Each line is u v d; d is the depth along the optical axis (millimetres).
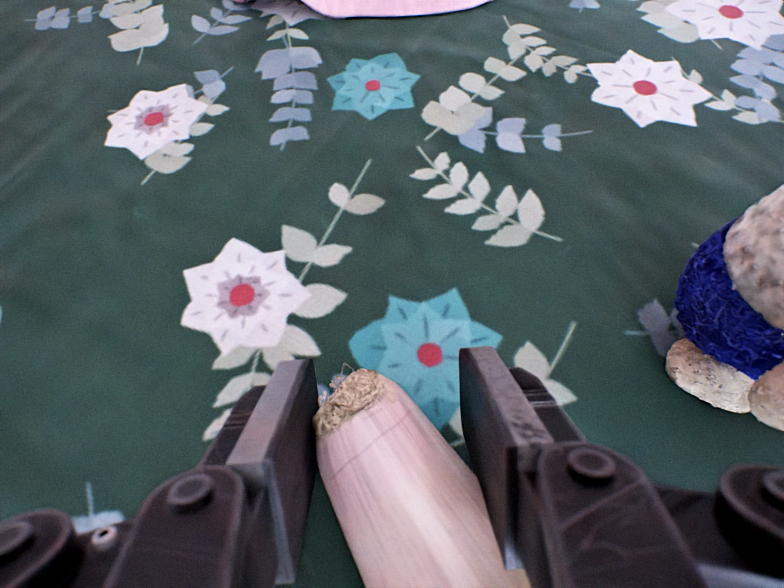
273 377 85
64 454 108
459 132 150
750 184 135
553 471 52
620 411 106
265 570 58
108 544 52
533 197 136
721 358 89
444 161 145
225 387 113
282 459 65
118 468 106
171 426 110
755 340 81
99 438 109
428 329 118
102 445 108
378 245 131
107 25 188
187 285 128
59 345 121
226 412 110
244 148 152
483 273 125
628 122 149
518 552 63
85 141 157
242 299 125
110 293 128
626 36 169
